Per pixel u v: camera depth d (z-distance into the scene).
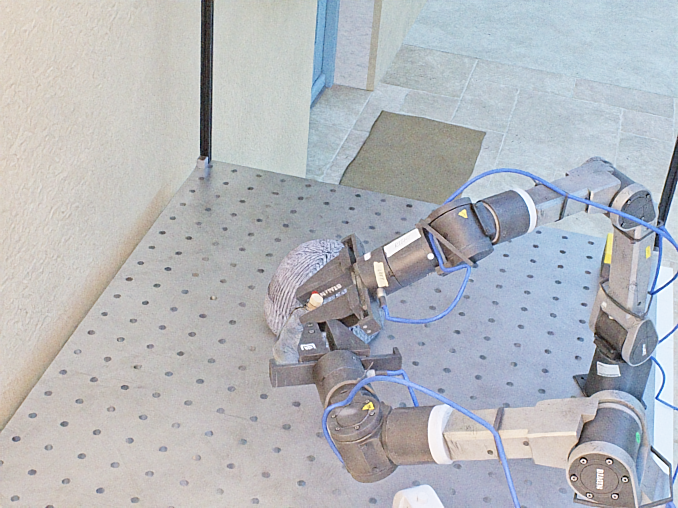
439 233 1.290
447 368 1.715
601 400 1.024
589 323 1.638
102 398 1.594
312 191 2.115
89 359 1.663
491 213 1.300
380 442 1.078
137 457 1.503
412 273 1.299
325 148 3.805
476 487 1.507
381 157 3.768
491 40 4.714
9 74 1.497
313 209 2.062
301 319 1.334
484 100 4.219
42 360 1.806
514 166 3.808
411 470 1.525
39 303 1.750
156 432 1.546
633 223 1.403
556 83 4.406
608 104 4.287
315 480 1.495
